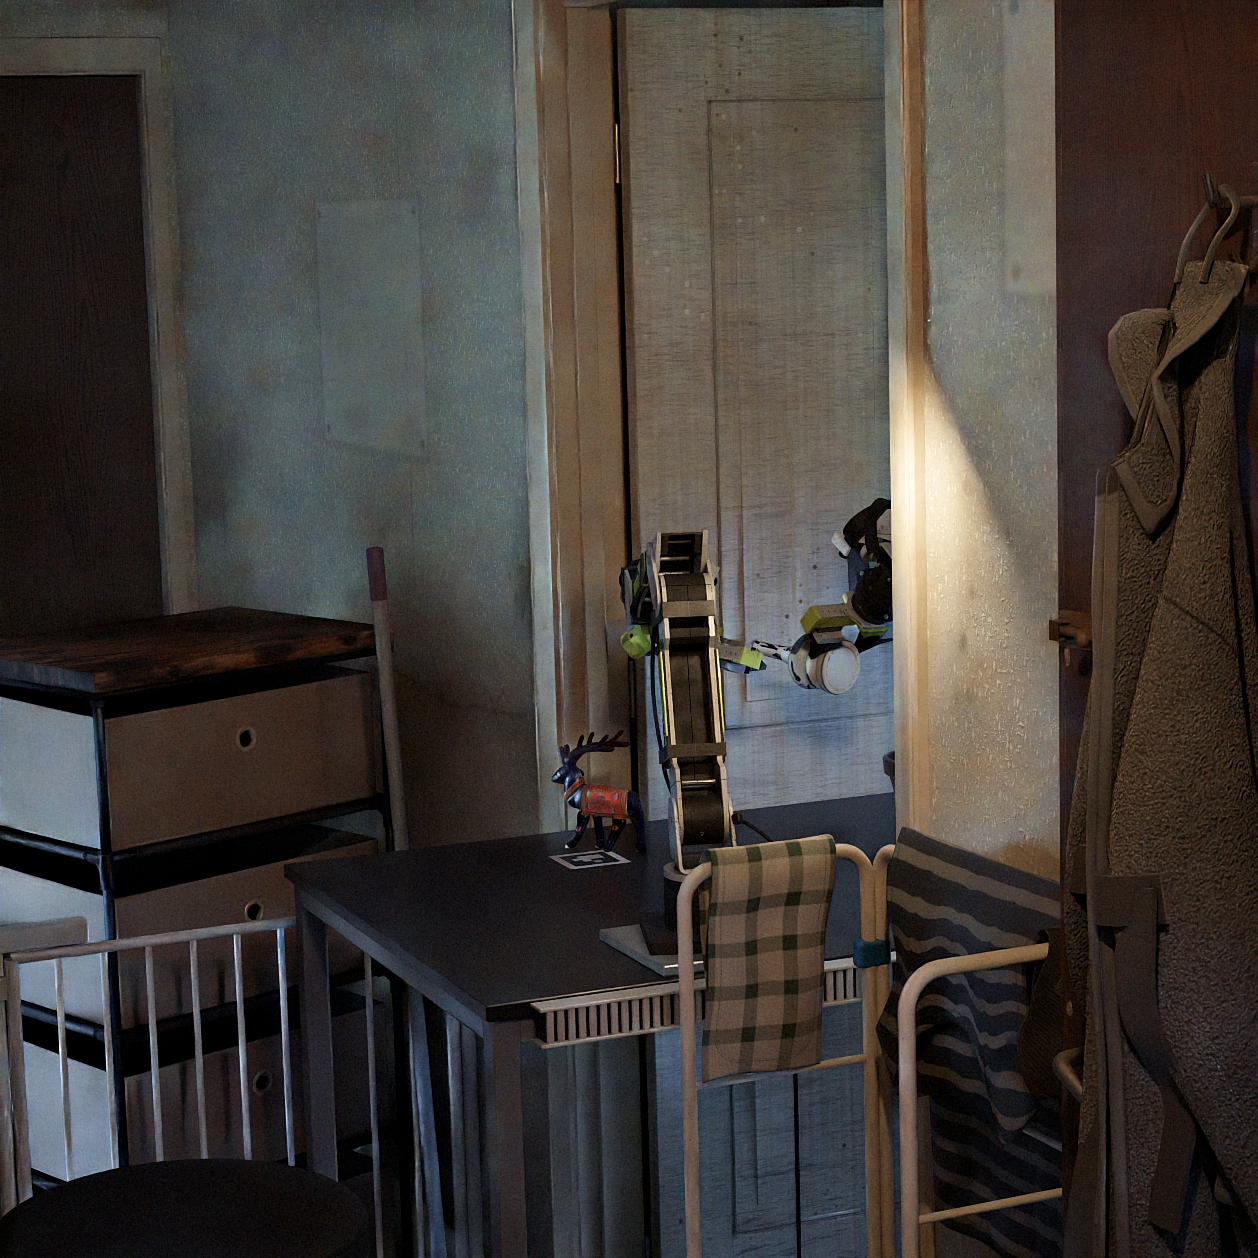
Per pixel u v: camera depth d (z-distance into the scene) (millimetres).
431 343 4376
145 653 4175
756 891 2948
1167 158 2268
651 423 3973
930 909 2850
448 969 3230
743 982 2954
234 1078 4259
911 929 2871
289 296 4998
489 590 4242
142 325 5633
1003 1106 2736
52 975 4219
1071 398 2393
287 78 4904
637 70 3900
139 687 4054
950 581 3019
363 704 4372
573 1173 4125
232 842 4695
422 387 4428
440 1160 4663
